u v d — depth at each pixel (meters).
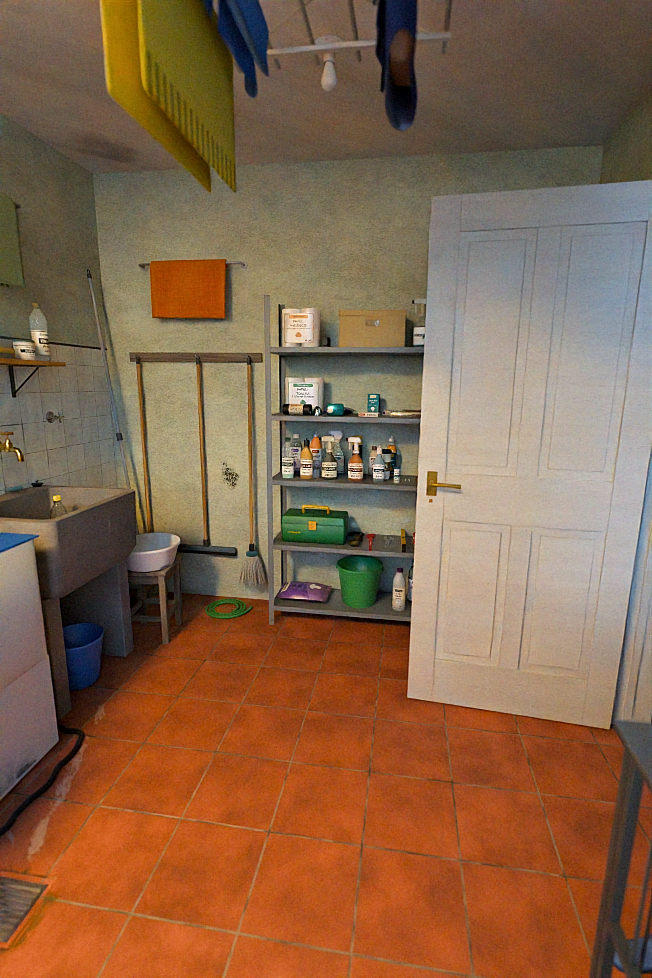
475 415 1.927
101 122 2.289
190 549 3.193
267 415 2.656
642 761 0.812
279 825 1.591
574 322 1.781
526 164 2.516
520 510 1.953
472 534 2.022
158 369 3.038
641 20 1.612
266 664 2.500
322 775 1.796
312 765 1.843
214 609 3.097
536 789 1.745
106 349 3.053
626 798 0.890
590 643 2.001
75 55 1.819
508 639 2.070
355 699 2.231
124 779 1.768
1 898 1.408
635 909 1.348
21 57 1.834
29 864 1.454
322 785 1.752
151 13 0.870
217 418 3.044
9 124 2.263
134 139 2.446
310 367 2.893
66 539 1.946
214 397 3.019
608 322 1.755
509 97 2.052
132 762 1.847
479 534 2.016
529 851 1.513
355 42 1.270
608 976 0.963
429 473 2.006
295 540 2.852
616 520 1.875
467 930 1.292
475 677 2.138
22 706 1.726
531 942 1.265
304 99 2.084
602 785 1.766
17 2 1.567
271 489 2.738
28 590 1.717
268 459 2.705
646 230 1.677
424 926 1.300
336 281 2.773
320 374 2.892
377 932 1.284
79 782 1.752
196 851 1.500
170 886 1.395
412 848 1.518
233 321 2.907
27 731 1.754
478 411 1.921
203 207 2.801
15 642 1.669
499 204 1.759
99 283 2.962
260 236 2.786
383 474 2.694
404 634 2.816
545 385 1.841
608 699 2.019
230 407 3.017
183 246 2.863
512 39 1.708
